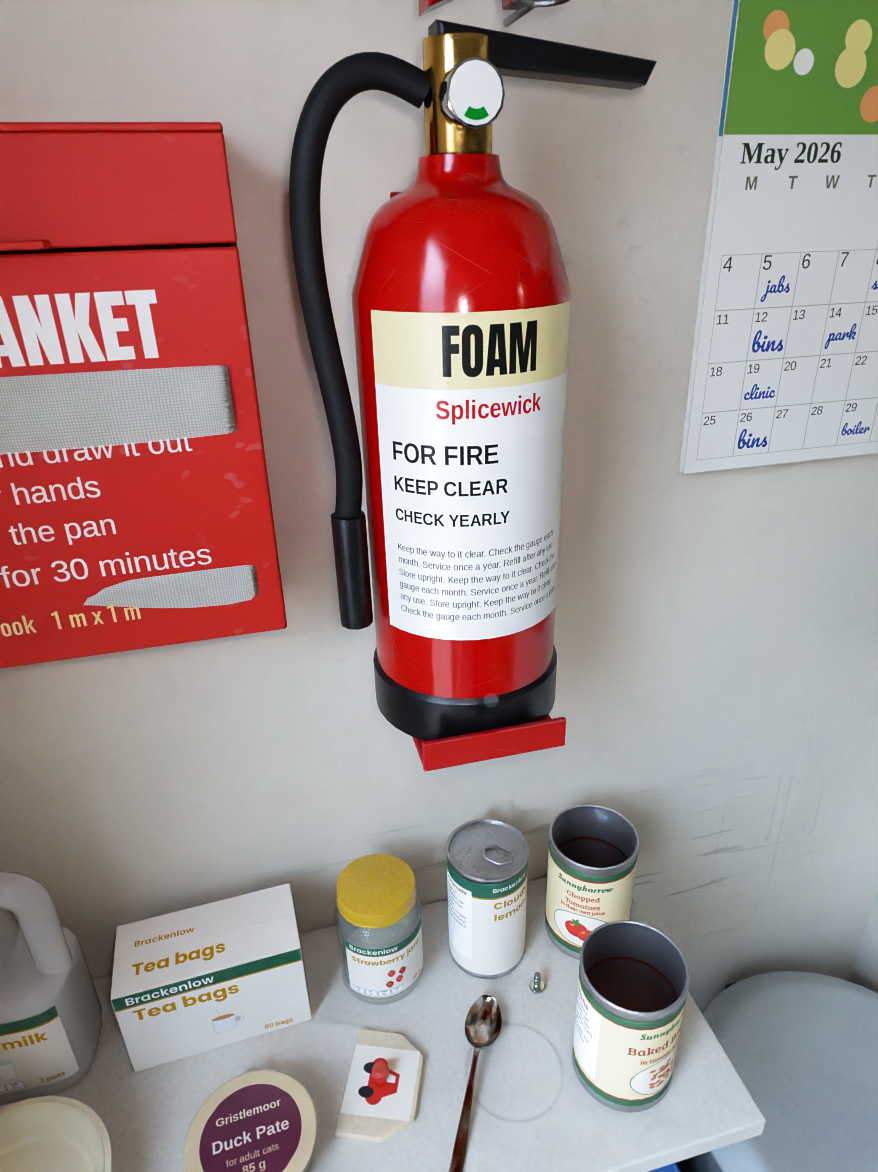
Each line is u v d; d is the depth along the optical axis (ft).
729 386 1.788
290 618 1.810
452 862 1.979
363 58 1.132
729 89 1.509
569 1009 2.006
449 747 1.468
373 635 1.887
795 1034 2.517
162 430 1.365
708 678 2.234
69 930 1.890
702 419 1.806
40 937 1.716
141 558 1.459
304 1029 1.973
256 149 1.391
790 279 1.713
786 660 2.283
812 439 1.909
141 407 1.334
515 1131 1.742
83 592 1.459
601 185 1.570
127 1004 1.780
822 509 2.074
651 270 1.673
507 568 1.370
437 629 1.418
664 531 1.974
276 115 1.377
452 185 1.182
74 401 1.304
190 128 1.190
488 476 1.283
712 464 1.866
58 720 1.771
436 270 1.154
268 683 1.870
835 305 1.768
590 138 1.526
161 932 1.920
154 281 1.267
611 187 1.577
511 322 1.184
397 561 1.398
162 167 1.203
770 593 2.155
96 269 1.239
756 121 1.548
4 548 1.388
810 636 2.266
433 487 1.295
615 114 1.519
